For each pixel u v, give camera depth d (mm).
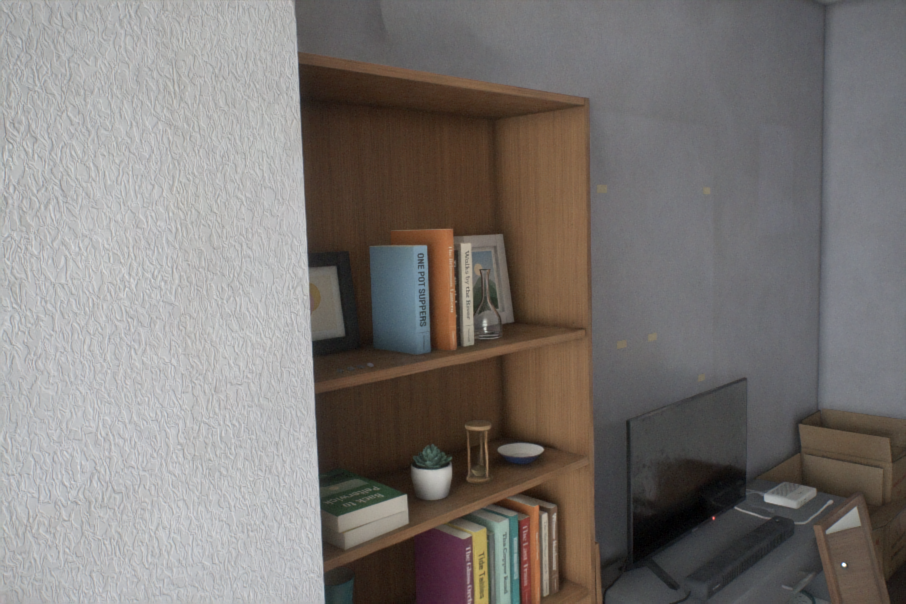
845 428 3447
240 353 1022
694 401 2303
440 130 1750
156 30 921
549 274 1801
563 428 1814
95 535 901
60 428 867
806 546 2385
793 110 3195
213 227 985
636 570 2235
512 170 1852
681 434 2257
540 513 1755
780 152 3125
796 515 2607
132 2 899
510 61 1941
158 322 941
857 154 3345
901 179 3232
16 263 827
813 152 3370
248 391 1033
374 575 1679
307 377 1099
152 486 946
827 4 3370
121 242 904
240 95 1003
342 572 1454
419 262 1458
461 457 1792
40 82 835
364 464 1644
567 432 1806
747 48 2868
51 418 860
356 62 1247
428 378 1764
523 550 1701
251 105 1015
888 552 3137
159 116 929
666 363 2567
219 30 977
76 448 881
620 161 2313
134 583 937
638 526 2112
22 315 834
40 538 858
